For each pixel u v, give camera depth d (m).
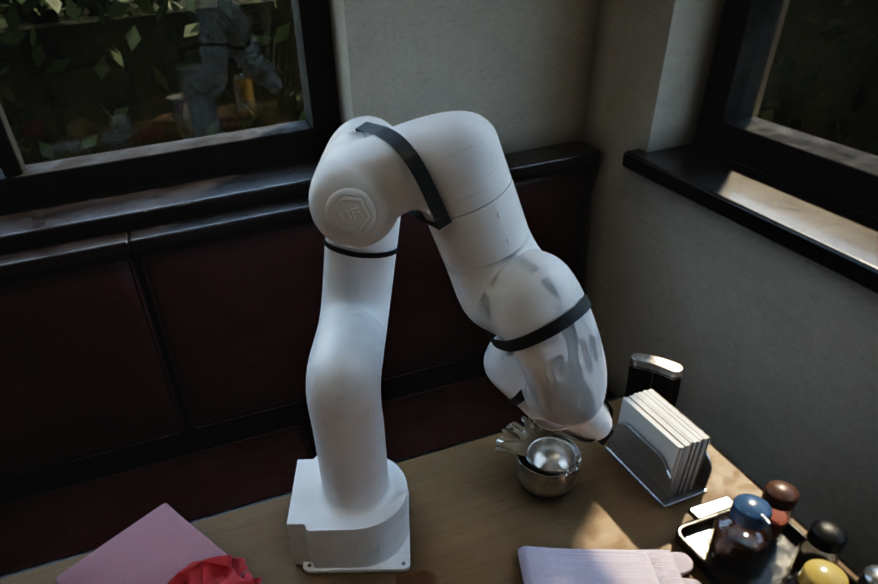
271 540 0.812
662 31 1.072
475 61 1.184
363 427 0.664
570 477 0.805
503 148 1.301
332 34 1.170
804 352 0.959
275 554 0.795
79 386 1.198
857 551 0.954
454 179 0.494
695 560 0.738
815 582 0.608
